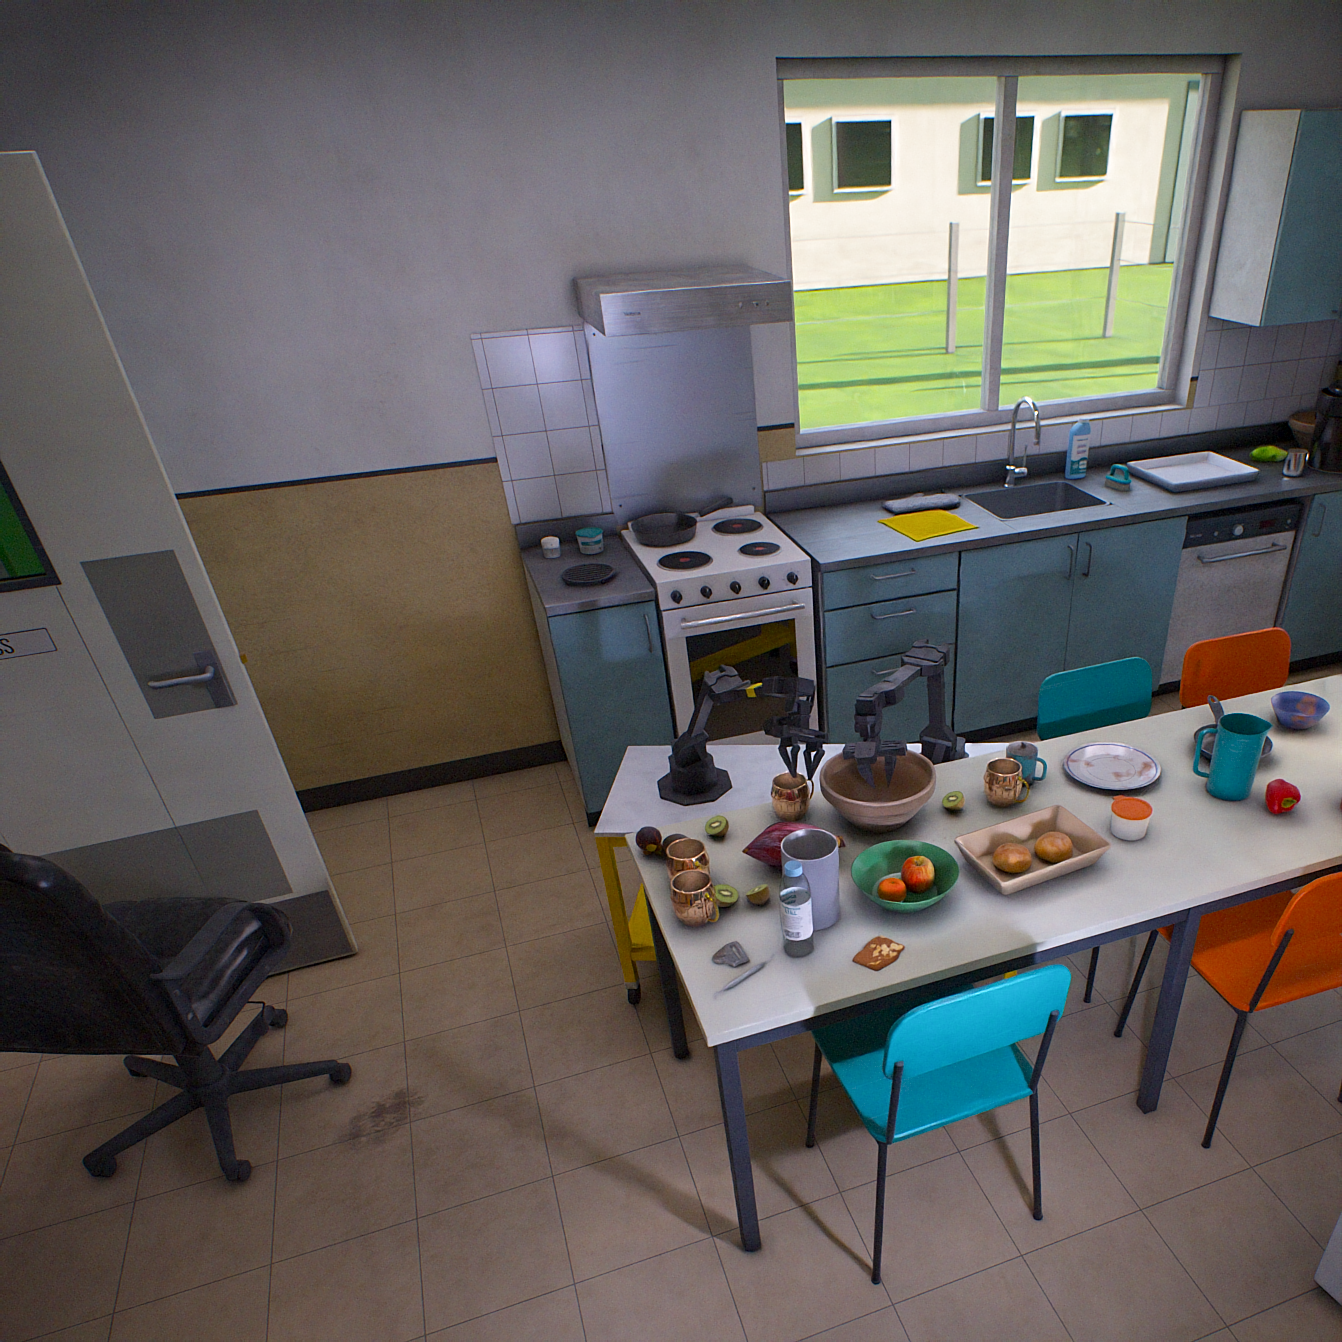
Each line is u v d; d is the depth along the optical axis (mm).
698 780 2870
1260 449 4486
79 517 2433
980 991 1907
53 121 2767
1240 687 3240
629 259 3433
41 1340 2311
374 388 3369
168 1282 2421
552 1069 2939
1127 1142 2692
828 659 3841
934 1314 2318
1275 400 4658
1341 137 3744
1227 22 3711
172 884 2990
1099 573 4078
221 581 3512
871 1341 2270
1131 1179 2599
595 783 3768
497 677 4047
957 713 4200
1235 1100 2798
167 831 2904
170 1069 2827
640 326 3145
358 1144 2737
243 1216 2563
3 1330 2332
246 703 2804
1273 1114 2756
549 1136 2746
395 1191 2614
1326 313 4120
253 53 2836
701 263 3518
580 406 3620
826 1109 2801
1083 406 4428
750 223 3506
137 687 2677
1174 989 2495
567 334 3484
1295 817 2541
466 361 3422
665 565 3566
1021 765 2638
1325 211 3879
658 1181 2623
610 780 3784
